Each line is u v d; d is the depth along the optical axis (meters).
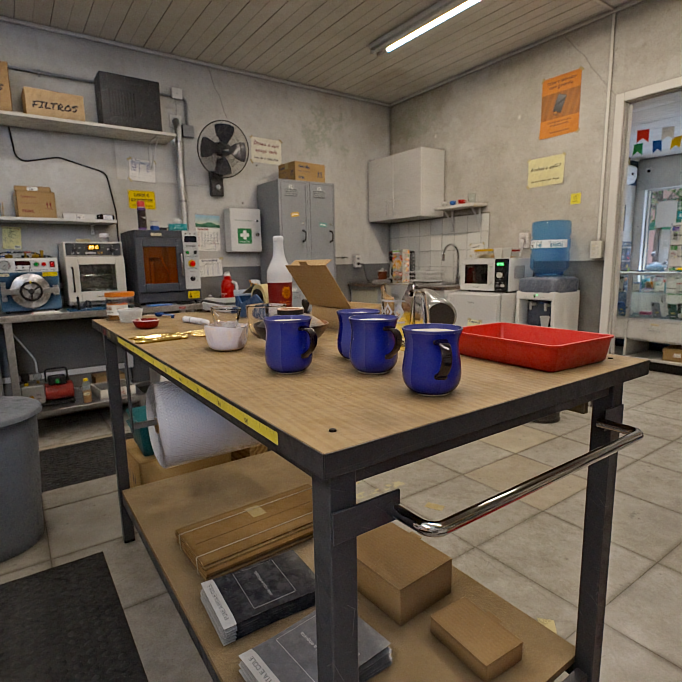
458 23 3.268
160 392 1.581
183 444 1.568
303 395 0.715
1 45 3.093
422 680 0.996
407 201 4.456
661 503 2.131
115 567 1.751
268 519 1.542
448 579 1.242
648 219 8.205
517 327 1.079
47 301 3.012
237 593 1.200
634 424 3.139
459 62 3.915
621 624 1.435
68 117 3.133
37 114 3.033
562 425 3.145
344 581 0.576
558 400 0.744
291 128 4.335
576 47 3.347
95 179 3.492
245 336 1.099
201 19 3.151
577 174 3.436
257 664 0.987
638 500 2.161
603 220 3.323
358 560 1.249
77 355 3.565
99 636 1.422
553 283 3.305
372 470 0.590
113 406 1.810
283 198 3.934
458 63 3.935
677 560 1.731
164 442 1.592
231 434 1.663
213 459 2.228
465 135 4.203
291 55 3.726
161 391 1.586
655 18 2.942
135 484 2.113
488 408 0.644
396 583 1.148
